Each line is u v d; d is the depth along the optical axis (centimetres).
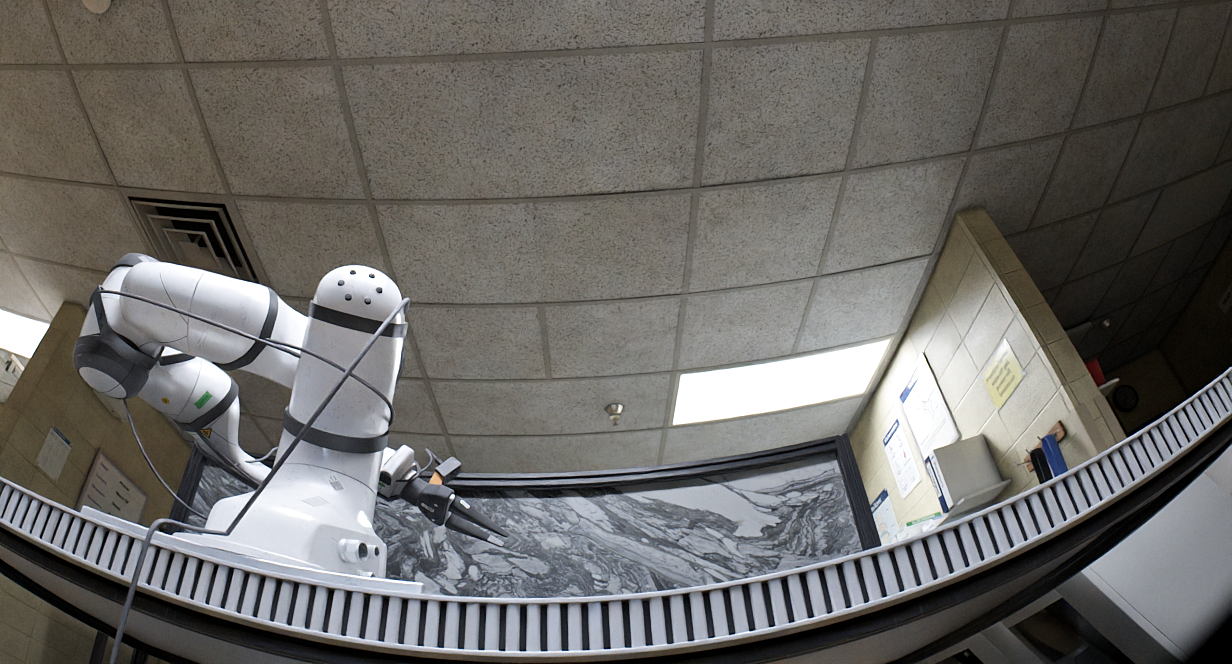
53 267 269.5
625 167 233.3
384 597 29.1
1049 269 276.9
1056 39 215.4
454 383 291.6
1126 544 47.0
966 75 220.7
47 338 254.2
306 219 244.7
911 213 249.2
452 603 28.7
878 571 27.1
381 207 241.1
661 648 24.9
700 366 287.5
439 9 207.0
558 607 28.4
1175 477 24.4
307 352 58.3
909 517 238.4
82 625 165.4
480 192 237.7
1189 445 24.0
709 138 228.8
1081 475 27.4
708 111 224.0
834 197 242.6
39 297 283.6
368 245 249.8
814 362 292.2
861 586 26.4
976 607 48.5
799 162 234.5
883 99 223.8
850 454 138.2
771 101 222.8
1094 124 234.9
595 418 307.0
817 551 116.2
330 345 60.7
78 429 244.3
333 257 253.5
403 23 208.9
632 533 130.4
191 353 62.2
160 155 233.1
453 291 261.1
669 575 117.6
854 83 220.5
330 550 39.4
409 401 300.3
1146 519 35.0
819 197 242.2
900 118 227.7
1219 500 41.5
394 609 28.0
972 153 236.3
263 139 228.4
